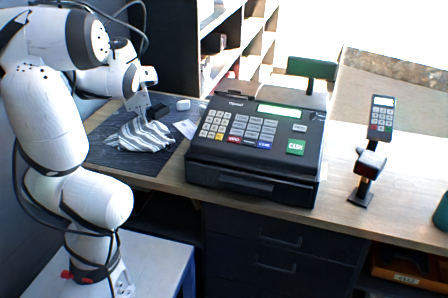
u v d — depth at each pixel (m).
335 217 1.005
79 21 0.574
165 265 1.004
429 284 1.136
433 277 1.190
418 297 1.133
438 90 1.867
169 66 1.671
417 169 1.207
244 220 1.103
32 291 0.923
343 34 3.733
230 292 1.342
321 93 1.213
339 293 1.166
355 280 1.136
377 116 1.184
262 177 1.000
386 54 1.941
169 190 1.108
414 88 1.925
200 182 1.075
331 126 1.429
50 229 1.355
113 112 1.458
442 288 1.129
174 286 0.949
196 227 1.348
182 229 1.337
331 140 1.342
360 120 2.208
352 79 2.124
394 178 1.162
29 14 0.573
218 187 1.065
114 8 1.492
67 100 0.603
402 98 1.988
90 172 0.747
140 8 1.552
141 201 1.431
